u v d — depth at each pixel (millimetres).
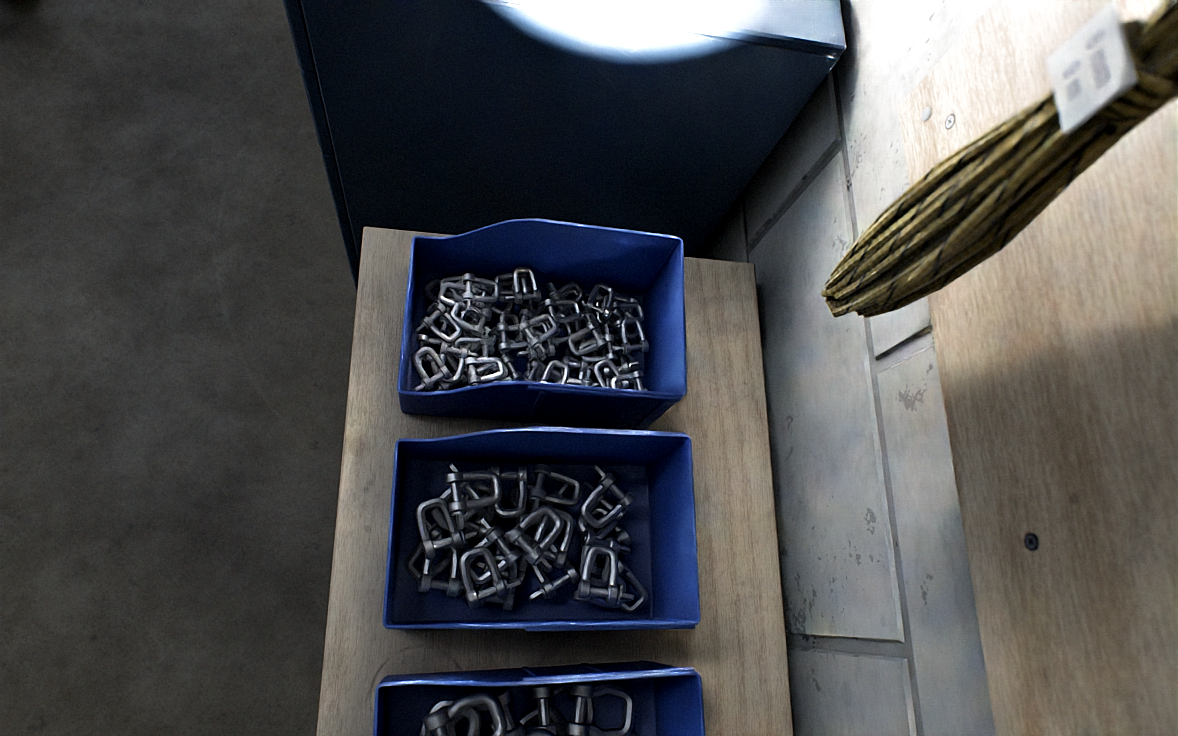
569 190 827
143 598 1200
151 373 1304
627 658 640
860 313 481
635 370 683
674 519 607
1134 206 349
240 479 1285
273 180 1459
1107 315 360
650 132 727
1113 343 356
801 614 693
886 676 557
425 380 628
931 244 400
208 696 1180
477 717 559
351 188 819
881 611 569
